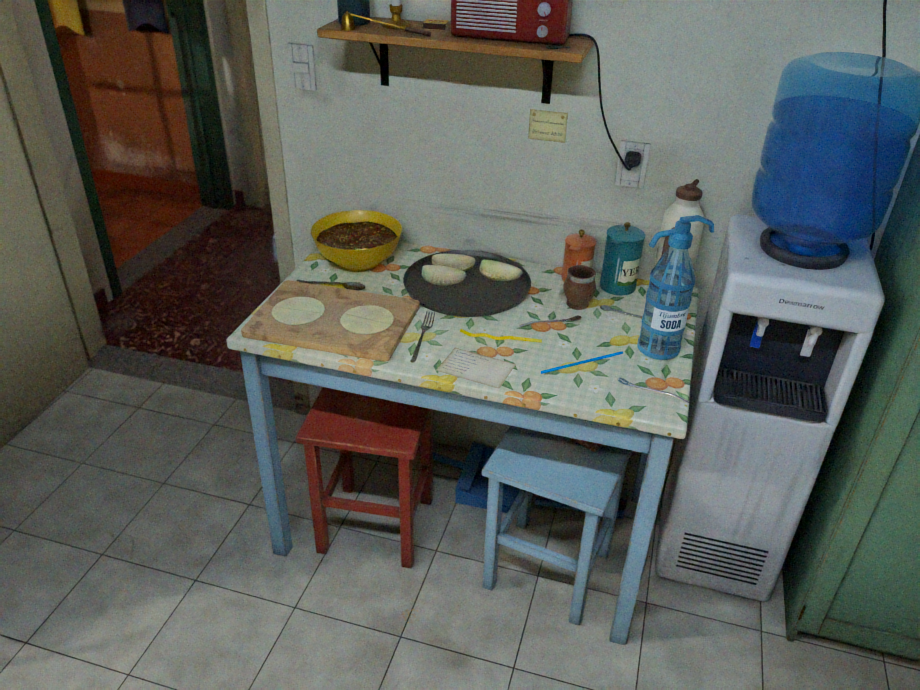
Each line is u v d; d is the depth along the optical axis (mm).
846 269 1662
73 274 2825
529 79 1904
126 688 1892
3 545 2244
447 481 2498
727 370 1869
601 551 2242
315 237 2080
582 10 1785
